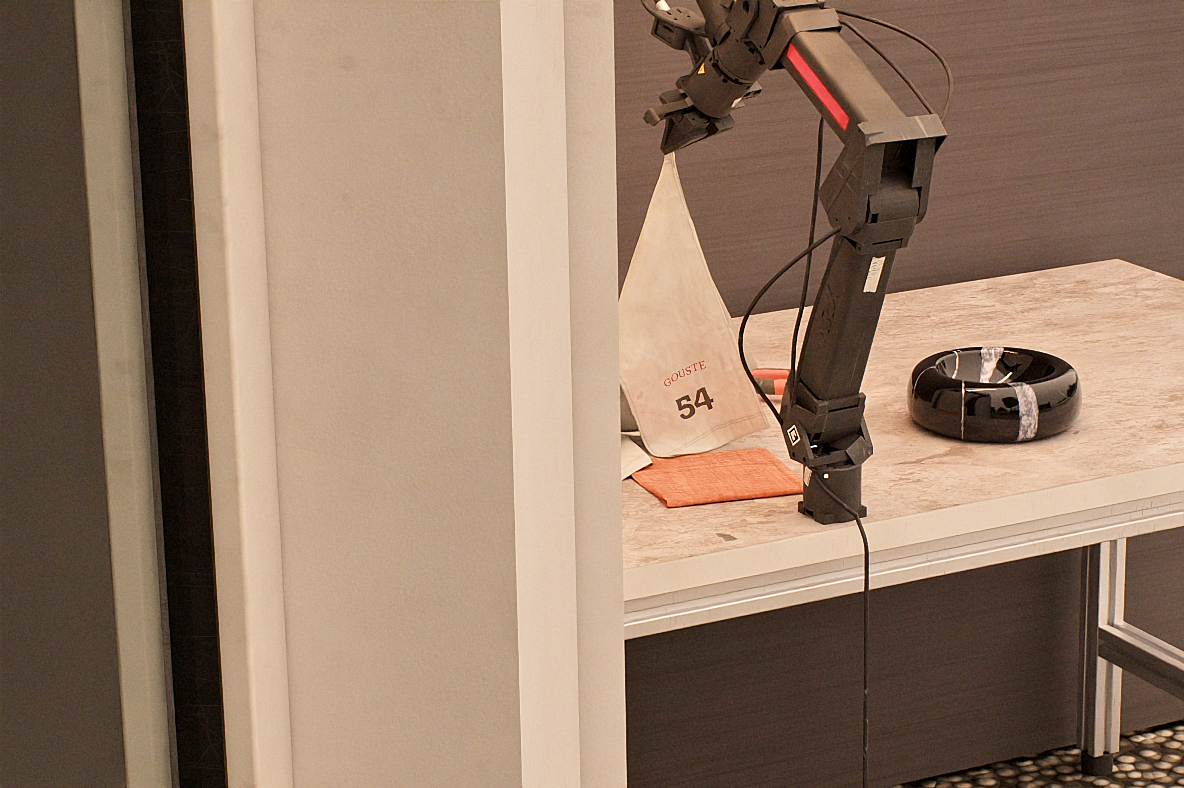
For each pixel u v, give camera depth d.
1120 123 4.147
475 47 1.408
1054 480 3.213
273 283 1.461
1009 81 4.048
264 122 1.438
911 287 4.060
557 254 1.556
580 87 1.572
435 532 1.482
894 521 3.106
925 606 4.204
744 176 3.900
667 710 4.055
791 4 3.012
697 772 4.102
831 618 4.138
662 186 3.247
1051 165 4.113
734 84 3.120
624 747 1.681
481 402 1.458
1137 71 4.138
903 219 2.944
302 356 1.469
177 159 1.384
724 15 3.100
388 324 1.456
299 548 1.499
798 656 4.129
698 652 4.054
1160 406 3.470
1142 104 4.156
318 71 1.426
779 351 3.729
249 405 1.435
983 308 3.911
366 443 1.476
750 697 4.110
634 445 3.311
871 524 3.093
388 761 1.523
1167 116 4.180
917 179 2.933
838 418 3.075
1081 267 4.112
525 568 1.502
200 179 1.389
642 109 3.809
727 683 4.087
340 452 1.480
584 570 1.648
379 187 1.437
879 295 3.002
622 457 3.288
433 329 1.452
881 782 4.247
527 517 1.503
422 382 1.461
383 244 1.445
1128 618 4.374
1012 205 4.100
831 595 3.104
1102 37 4.098
